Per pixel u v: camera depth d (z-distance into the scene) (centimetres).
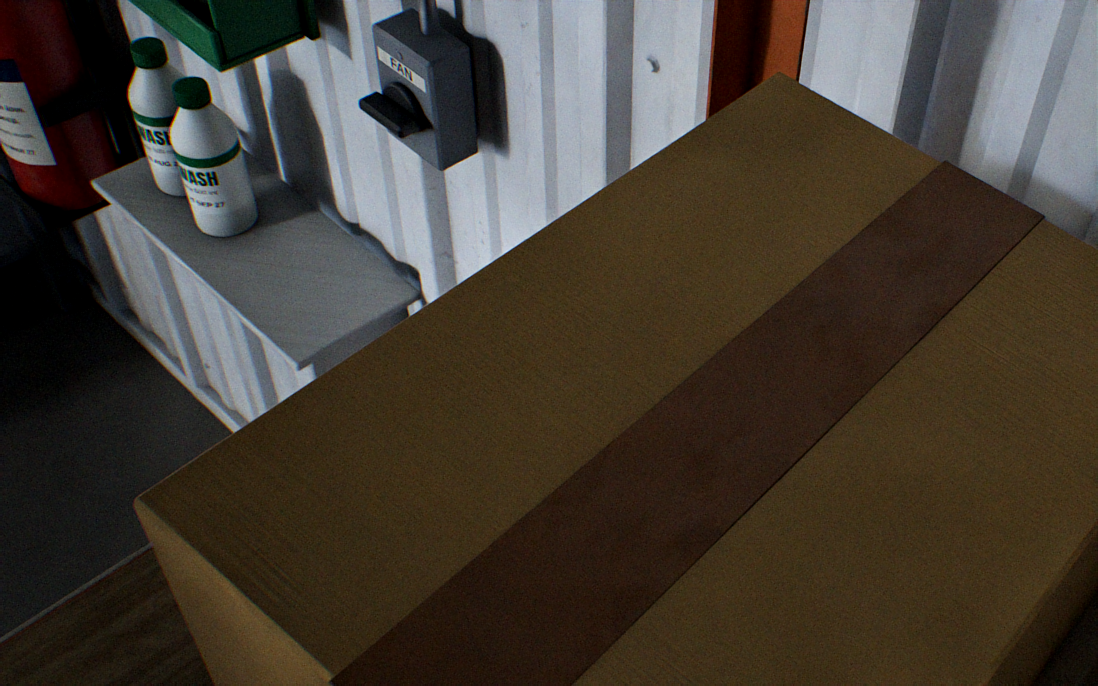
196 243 142.5
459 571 35.2
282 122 143.5
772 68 68.2
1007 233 48.3
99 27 170.0
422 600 34.5
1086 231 77.4
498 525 36.5
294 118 143.6
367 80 127.4
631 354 41.7
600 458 38.5
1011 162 77.6
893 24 76.3
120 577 51.0
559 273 43.8
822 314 44.0
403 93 109.8
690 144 49.6
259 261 141.9
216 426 228.4
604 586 35.5
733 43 66.7
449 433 38.5
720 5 63.9
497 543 36.0
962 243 47.6
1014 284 46.4
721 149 49.7
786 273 45.3
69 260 234.7
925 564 37.4
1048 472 40.5
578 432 39.2
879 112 80.8
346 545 35.4
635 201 46.9
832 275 45.5
